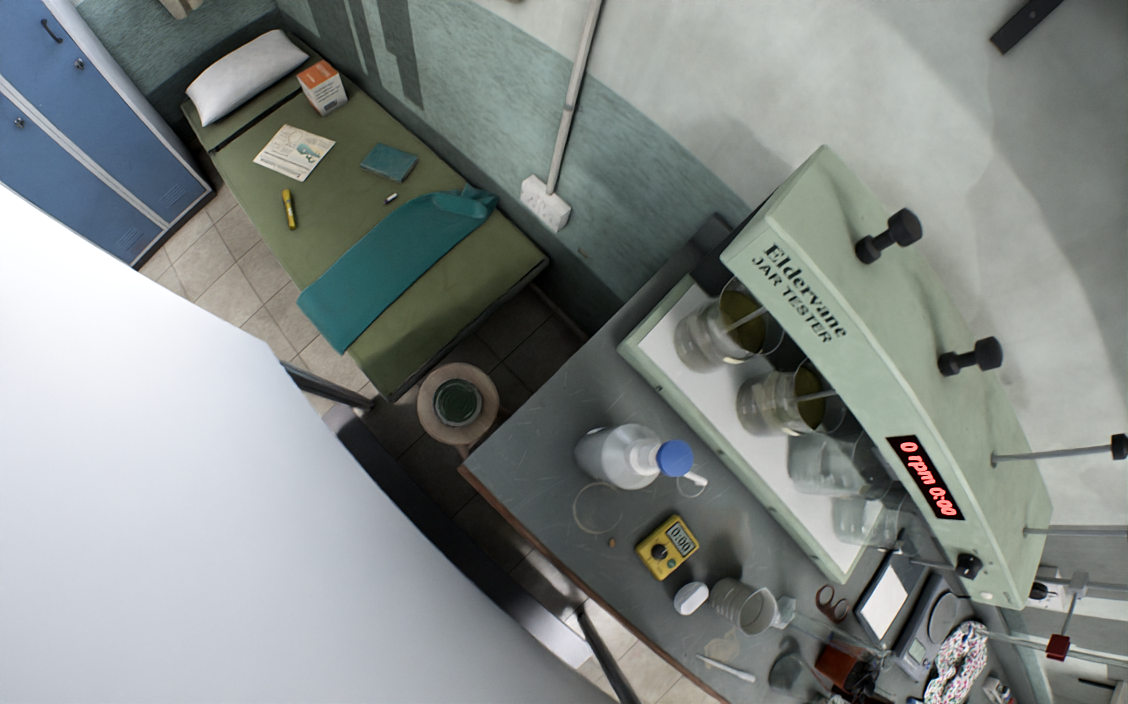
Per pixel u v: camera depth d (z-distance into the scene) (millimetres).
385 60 1081
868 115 333
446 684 308
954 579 615
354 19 1000
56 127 687
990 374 292
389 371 1093
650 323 616
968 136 250
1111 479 218
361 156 1262
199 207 1525
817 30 308
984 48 180
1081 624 287
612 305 1201
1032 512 260
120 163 1013
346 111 1304
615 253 988
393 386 1083
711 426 586
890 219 248
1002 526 249
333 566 338
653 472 404
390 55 1035
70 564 100
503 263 1216
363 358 1091
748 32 371
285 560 279
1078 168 159
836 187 311
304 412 624
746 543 595
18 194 679
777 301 339
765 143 476
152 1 856
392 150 1252
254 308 1468
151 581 143
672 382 596
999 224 271
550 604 1334
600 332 655
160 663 110
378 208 1217
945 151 282
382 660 270
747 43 384
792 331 348
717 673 531
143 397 247
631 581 562
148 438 223
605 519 583
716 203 630
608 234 951
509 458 590
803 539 562
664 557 543
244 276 1494
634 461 404
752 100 442
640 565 570
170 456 236
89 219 1027
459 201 1192
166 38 1035
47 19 430
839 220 300
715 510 604
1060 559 331
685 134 572
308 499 405
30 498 98
